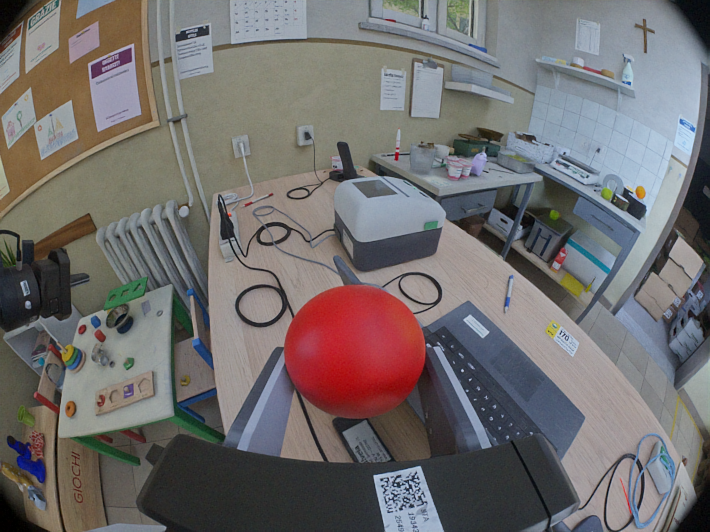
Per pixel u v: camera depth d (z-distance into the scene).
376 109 1.031
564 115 1.225
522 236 1.678
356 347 0.074
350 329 0.076
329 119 0.973
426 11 0.815
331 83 0.871
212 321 0.415
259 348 0.378
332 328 0.077
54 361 0.472
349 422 0.268
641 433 0.160
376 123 1.078
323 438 0.273
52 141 0.377
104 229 0.668
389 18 0.794
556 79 1.097
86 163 0.542
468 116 1.271
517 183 1.036
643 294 1.236
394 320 0.081
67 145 0.439
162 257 0.835
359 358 0.073
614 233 0.857
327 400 0.077
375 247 0.485
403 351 0.077
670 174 0.566
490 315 0.429
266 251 0.585
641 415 0.187
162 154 0.726
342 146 0.809
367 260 0.499
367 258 0.496
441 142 1.314
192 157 0.773
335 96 0.916
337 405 0.077
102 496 0.381
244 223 0.696
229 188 0.958
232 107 0.762
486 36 1.009
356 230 0.460
